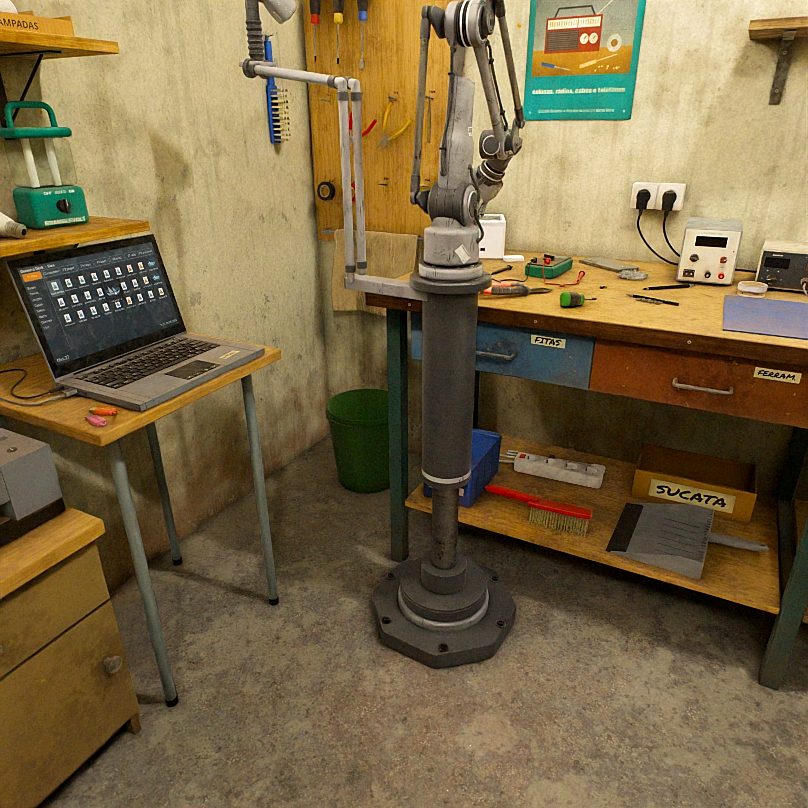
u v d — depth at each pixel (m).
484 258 1.821
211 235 1.806
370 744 1.296
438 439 1.366
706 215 1.657
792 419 1.169
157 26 1.522
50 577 1.046
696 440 1.893
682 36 1.537
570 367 1.336
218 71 1.715
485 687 1.424
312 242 2.242
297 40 1.973
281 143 1.997
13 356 1.361
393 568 1.806
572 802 1.183
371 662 1.492
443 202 1.174
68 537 1.048
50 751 1.112
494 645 1.491
